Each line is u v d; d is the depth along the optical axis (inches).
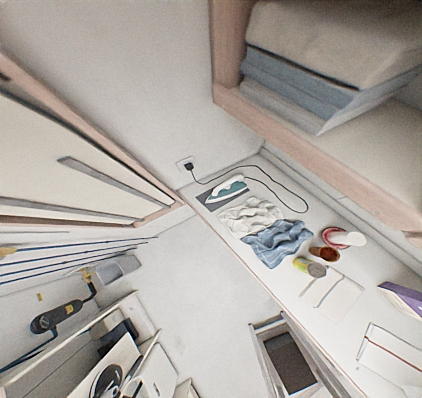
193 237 58.85
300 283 22.22
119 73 8.81
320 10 7.34
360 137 10.53
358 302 21.17
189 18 8.17
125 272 44.70
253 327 46.64
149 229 46.40
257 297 50.53
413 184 8.99
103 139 9.92
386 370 18.19
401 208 7.40
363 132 10.72
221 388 41.98
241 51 10.59
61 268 33.89
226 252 56.44
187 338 46.47
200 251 56.71
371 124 11.02
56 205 13.96
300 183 28.48
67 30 6.60
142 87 10.07
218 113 15.79
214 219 26.35
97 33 7.08
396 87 9.80
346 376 17.98
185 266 54.70
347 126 10.98
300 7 7.39
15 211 12.38
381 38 6.11
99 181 14.07
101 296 51.30
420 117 11.24
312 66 7.71
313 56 7.41
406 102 11.93
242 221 24.86
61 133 8.83
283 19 7.40
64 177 11.73
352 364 18.61
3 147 8.06
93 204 16.97
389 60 6.06
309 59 7.59
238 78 12.47
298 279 22.43
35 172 10.20
